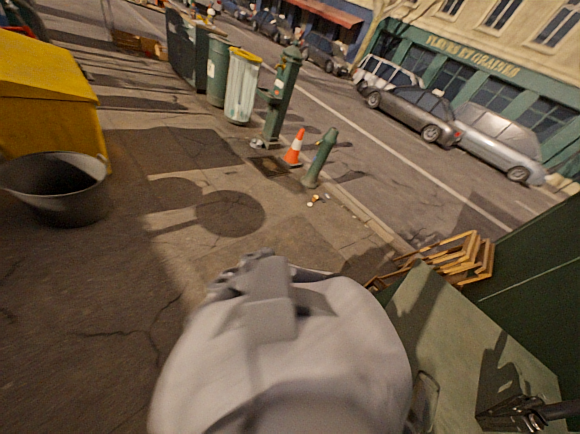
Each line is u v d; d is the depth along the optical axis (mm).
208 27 2901
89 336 973
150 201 1617
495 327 614
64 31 3302
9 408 766
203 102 3246
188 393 58
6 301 959
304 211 2202
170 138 2284
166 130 2365
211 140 2548
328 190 2683
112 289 1132
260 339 58
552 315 733
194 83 3266
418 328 516
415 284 625
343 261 1886
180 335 1094
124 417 843
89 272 1150
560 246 1000
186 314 1170
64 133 1276
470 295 1264
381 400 53
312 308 69
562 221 1158
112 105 2340
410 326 512
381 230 2459
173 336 1081
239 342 61
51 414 789
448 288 666
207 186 1956
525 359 567
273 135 2831
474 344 542
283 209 2105
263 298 57
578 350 583
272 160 2717
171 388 65
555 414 356
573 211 1156
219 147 2500
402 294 578
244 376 51
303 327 63
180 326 1122
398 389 60
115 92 2555
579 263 829
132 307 1107
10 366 834
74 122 1270
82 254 1200
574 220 1082
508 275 1132
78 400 833
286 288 61
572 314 681
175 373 68
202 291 1286
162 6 3766
